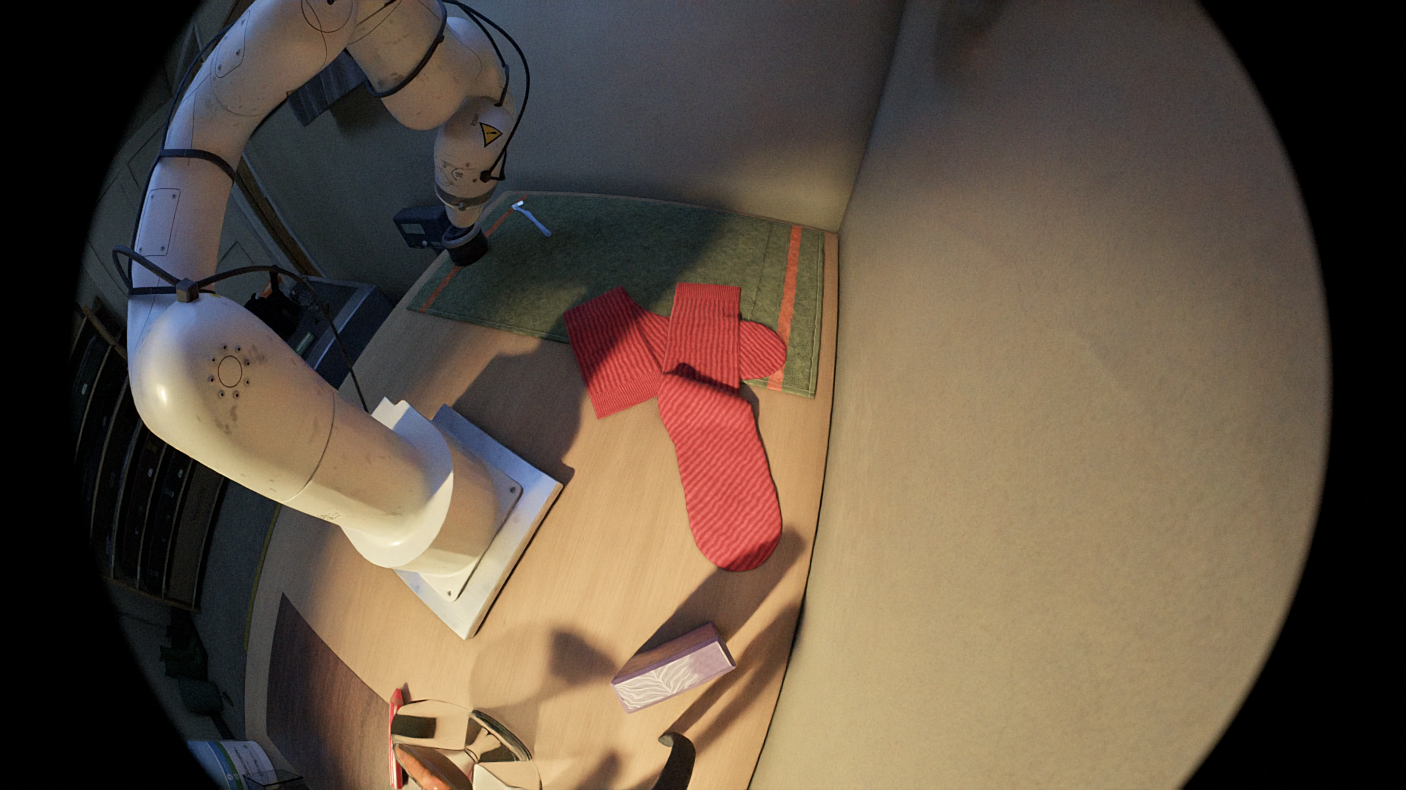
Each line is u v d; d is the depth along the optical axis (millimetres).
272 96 60
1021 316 100
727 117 424
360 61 115
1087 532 53
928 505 139
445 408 325
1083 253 67
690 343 377
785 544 284
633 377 359
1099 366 60
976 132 130
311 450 111
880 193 316
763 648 238
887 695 105
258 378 79
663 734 197
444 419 318
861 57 299
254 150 462
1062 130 67
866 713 111
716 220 511
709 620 251
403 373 363
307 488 111
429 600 226
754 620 251
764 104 394
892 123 286
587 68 385
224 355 59
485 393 352
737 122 427
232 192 718
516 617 241
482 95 252
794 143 433
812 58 321
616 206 530
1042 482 76
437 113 195
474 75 205
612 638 239
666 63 368
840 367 367
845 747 108
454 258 442
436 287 436
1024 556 73
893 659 115
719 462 318
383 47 114
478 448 305
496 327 396
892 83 286
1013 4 65
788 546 283
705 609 255
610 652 233
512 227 507
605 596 258
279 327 666
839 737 118
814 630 216
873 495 204
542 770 167
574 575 265
